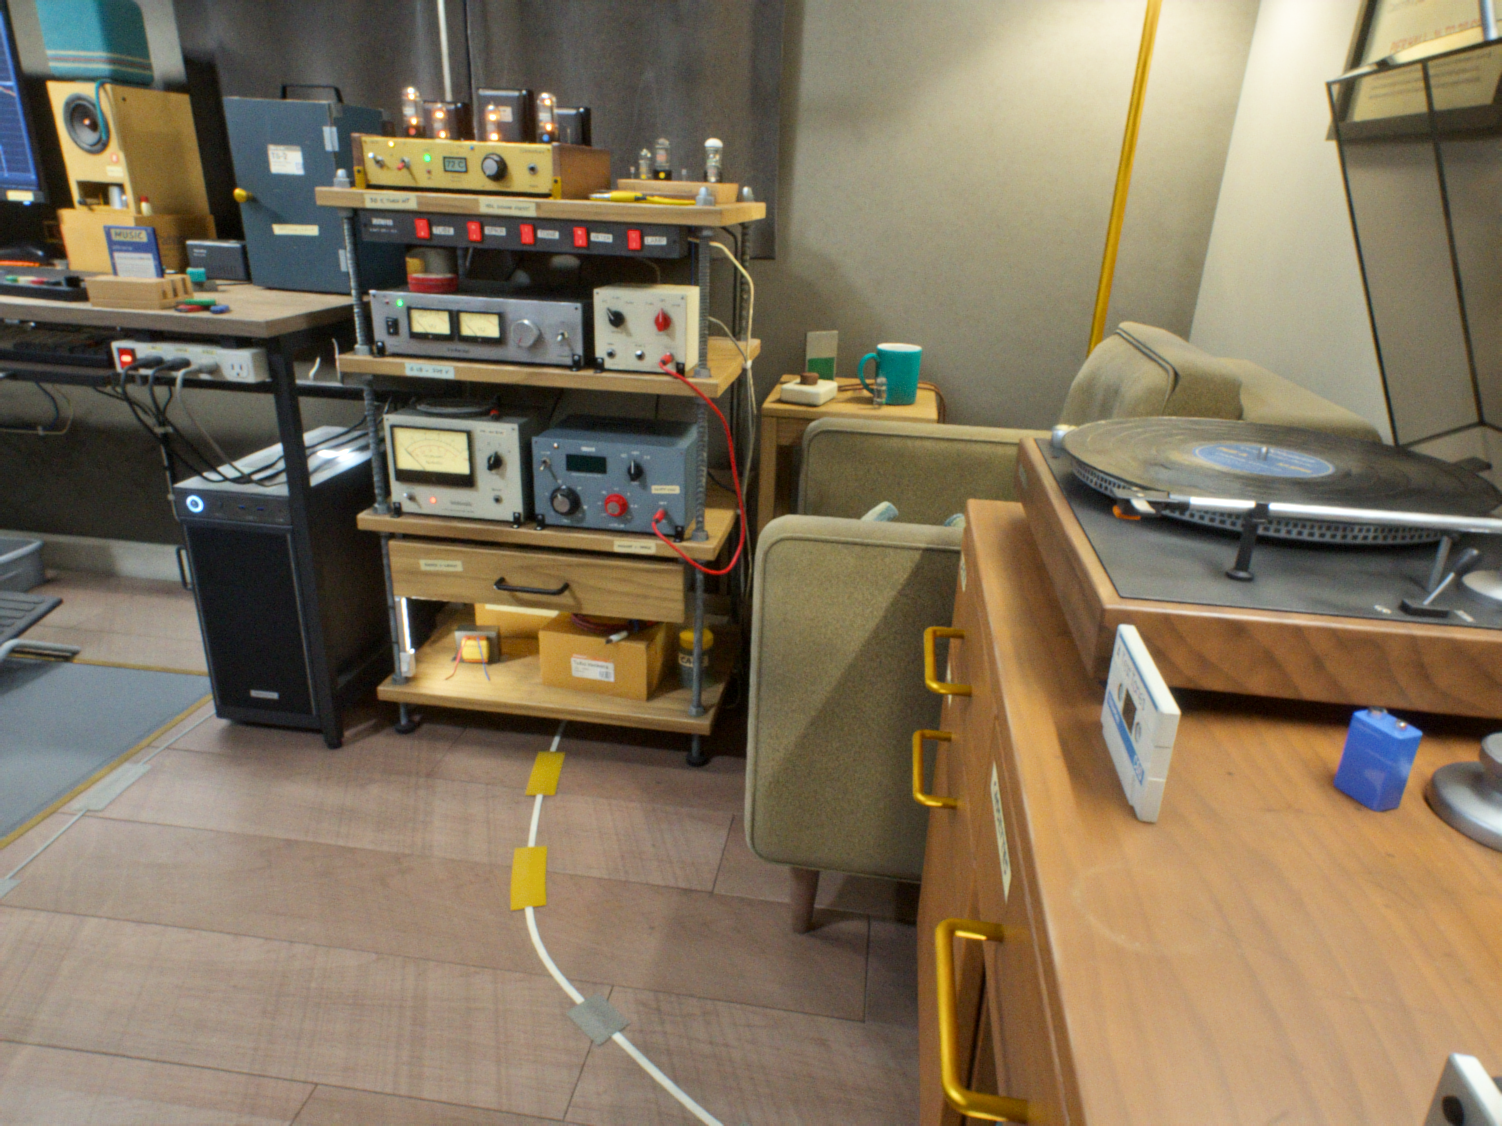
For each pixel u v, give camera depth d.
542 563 1.586
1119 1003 0.383
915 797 0.837
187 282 1.539
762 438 1.689
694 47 1.722
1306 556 0.652
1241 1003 0.386
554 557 1.580
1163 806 0.506
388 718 1.818
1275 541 0.678
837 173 1.840
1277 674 0.568
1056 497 0.766
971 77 1.752
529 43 1.813
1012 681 0.628
